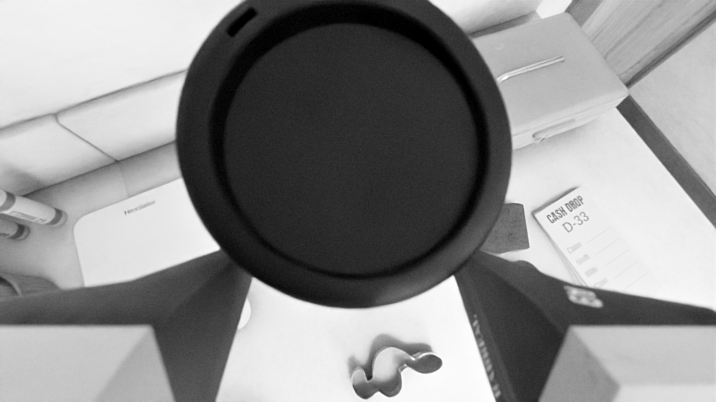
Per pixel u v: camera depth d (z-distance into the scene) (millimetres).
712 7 1086
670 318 60
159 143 446
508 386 72
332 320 396
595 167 485
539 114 410
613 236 442
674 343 51
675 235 458
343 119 80
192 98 67
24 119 351
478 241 77
